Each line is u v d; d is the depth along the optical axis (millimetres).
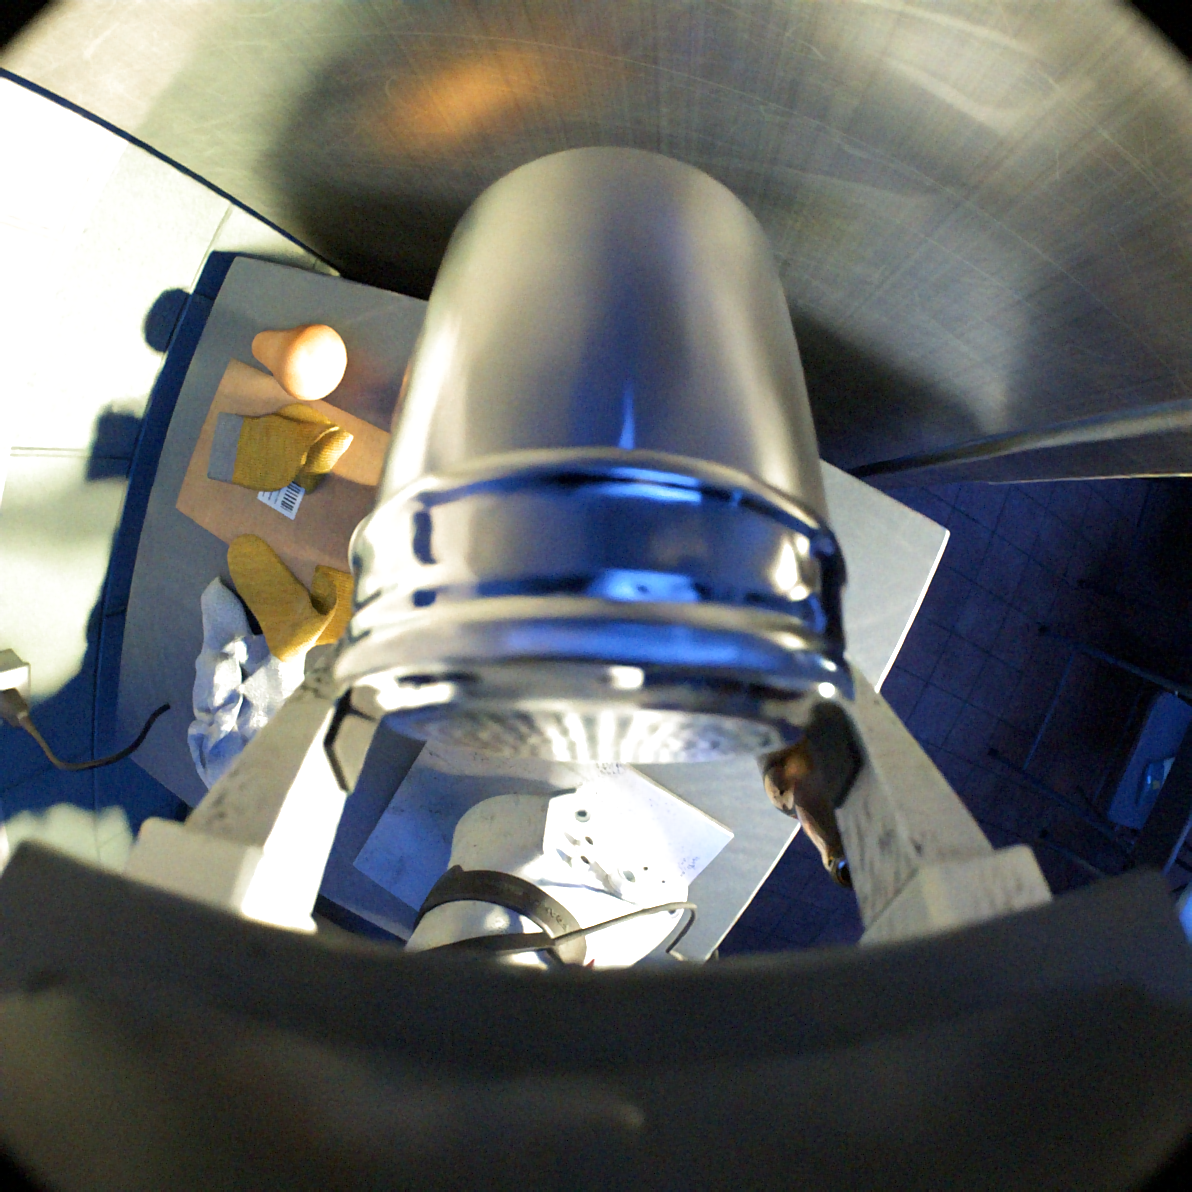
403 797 521
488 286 69
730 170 205
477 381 62
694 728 63
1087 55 52
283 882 57
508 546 53
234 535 512
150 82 184
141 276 410
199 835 53
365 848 537
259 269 474
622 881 445
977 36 72
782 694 54
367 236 494
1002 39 67
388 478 68
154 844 50
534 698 52
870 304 268
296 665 505
